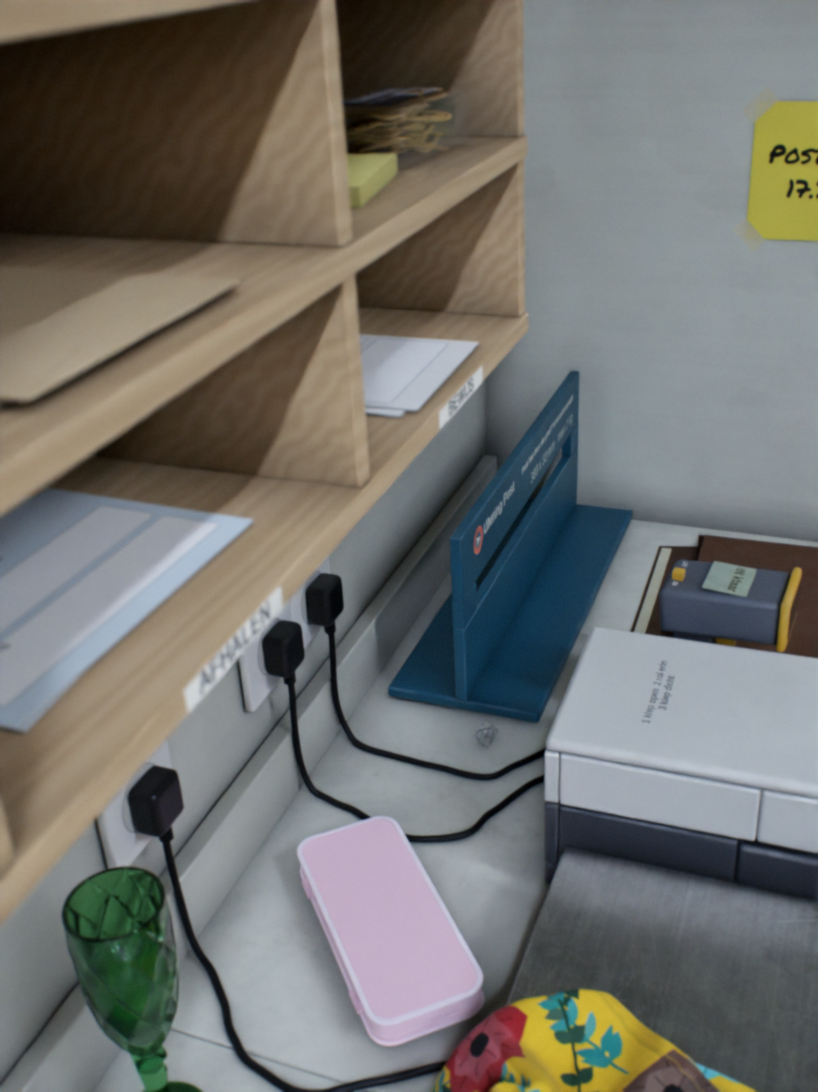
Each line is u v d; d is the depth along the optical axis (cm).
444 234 70.0
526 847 100.4
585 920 83.7
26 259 46.6
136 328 36.2
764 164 129.2
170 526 47.9
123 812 82.0
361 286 73.5
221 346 37.6
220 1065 82.7
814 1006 76.2
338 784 108.9
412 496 132.8
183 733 90.8
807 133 126.2
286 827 104.1
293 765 106.3
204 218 47.1
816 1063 72.5
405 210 51.0
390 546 128.2
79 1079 79.4
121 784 35.3
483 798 106.2
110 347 34.6
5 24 26.7
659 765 86.0
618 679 94.9
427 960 86.2
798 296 134.5
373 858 95.8
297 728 104.4
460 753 112.0
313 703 108.8
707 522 151.6
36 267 45.4
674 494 151.4
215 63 43.9
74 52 45.8
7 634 41.1
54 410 31.6
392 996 83.6
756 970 79.0
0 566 45.6
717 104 128.2
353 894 92.4
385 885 93.1
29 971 75.9
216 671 39.9
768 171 129.4
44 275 42.4
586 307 144.1
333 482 50.9
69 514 49.4
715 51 125.9
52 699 37.6
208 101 44.8
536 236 142.2
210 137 45.4
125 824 82.4
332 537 47.9
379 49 66.3
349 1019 85.6
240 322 38.5
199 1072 82.2
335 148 44.0
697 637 104.3
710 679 94.3
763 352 138.9
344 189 45.2
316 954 91.1
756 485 146.9
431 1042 83.5
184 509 49.2
